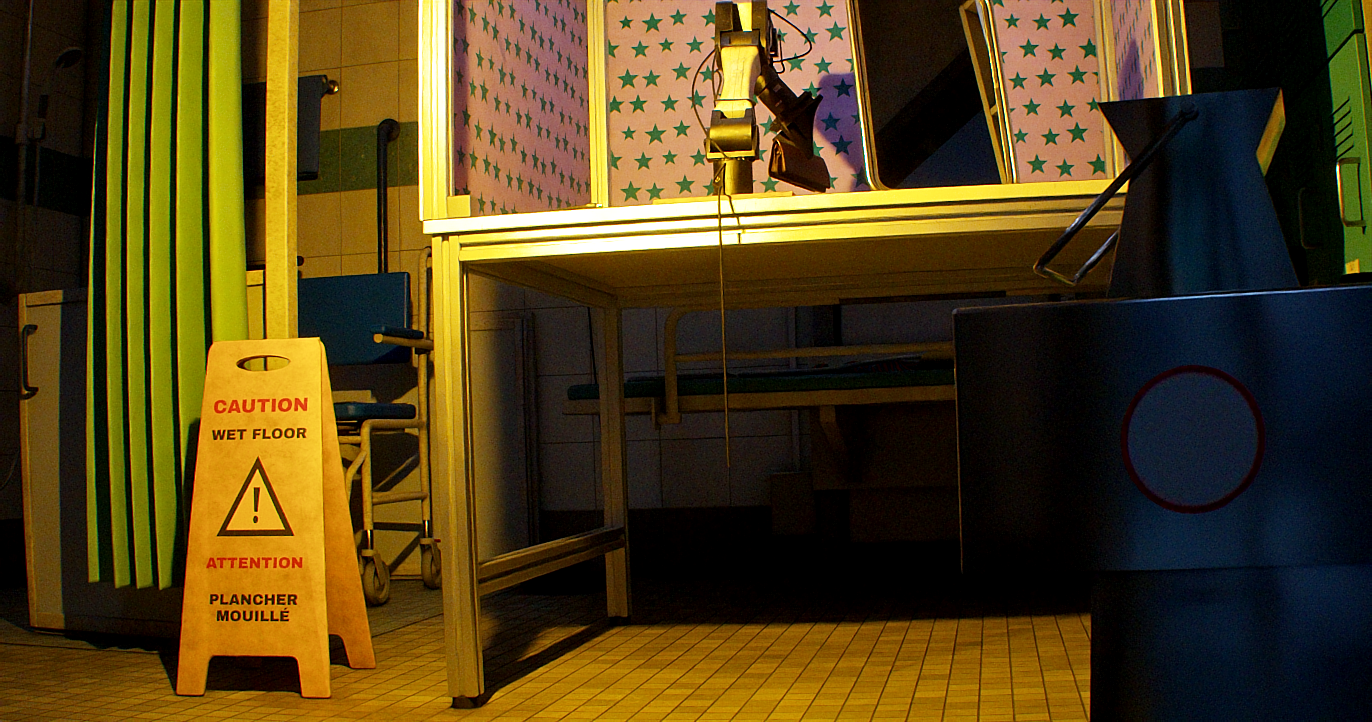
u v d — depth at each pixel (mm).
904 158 2321
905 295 3341
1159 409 938
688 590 3944
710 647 2883
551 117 3041
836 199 2194
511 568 2515
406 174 4545
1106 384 953
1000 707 2127
